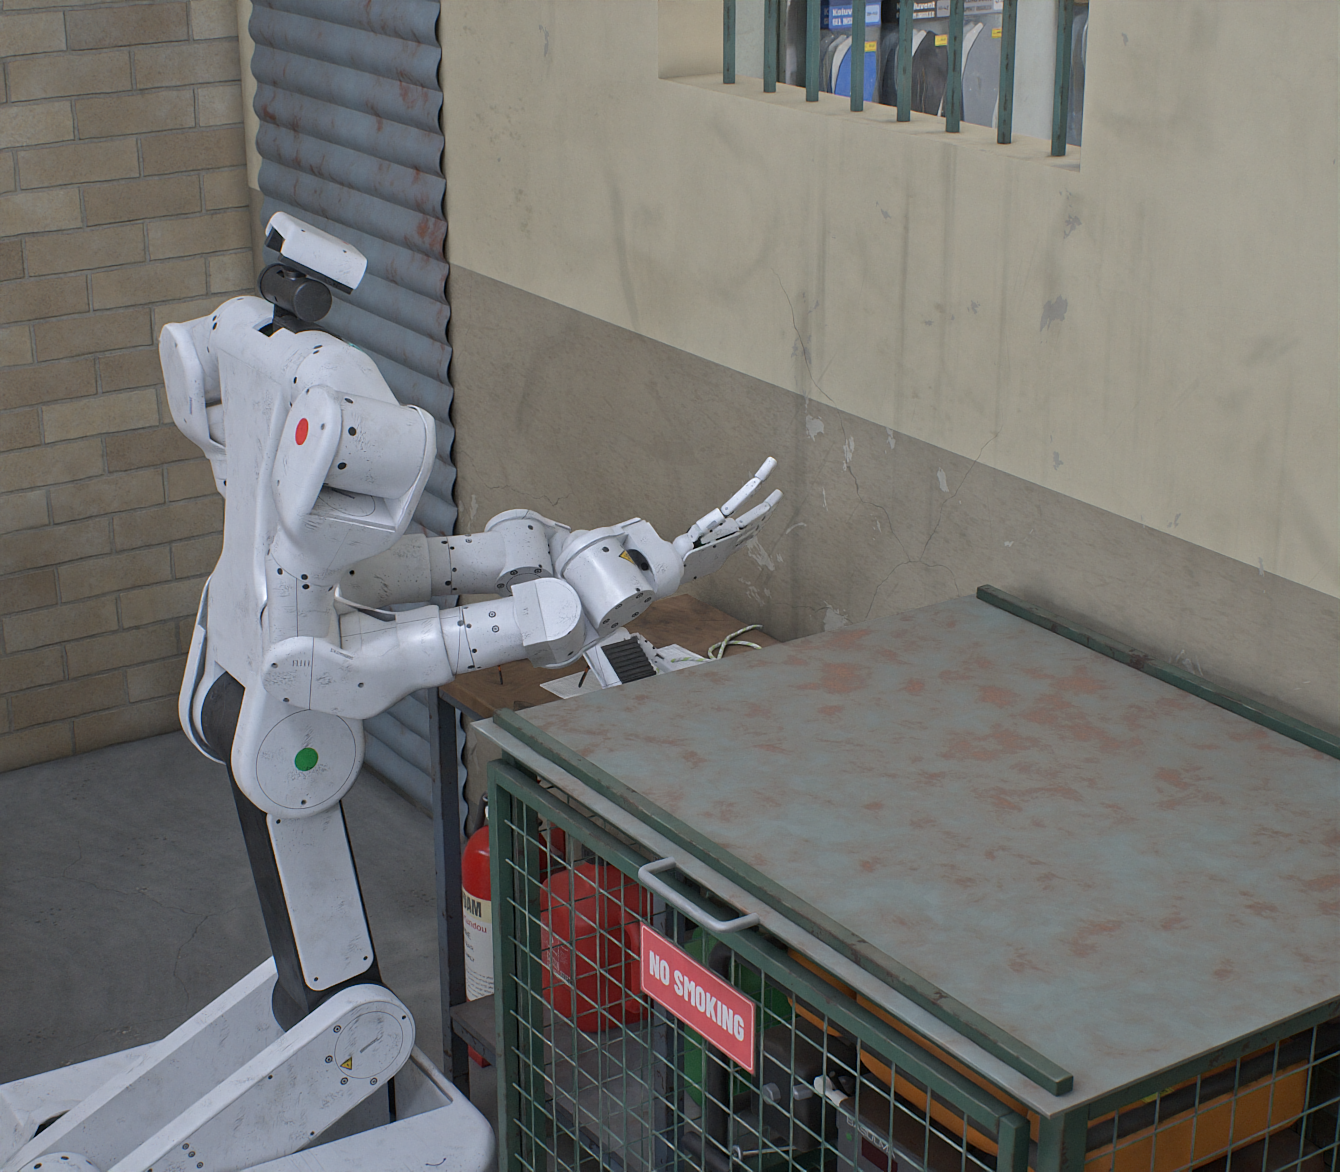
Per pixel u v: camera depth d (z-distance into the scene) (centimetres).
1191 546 280.0
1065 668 281.1
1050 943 219.4
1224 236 265.8
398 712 471.6
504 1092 281.2
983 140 303.7
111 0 457.6
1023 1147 200.1
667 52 352.9
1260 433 267.3
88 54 458.3
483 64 395.4
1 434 471.4
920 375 315.9
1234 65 259.5
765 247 339.3
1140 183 275.0
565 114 377.1
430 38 406.2
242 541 278.8
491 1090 380.6
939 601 322.2
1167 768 254.9
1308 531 264.2
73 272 469.7
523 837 270.4
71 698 496.9
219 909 437.8
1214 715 268.0
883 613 333.4
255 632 277.4
